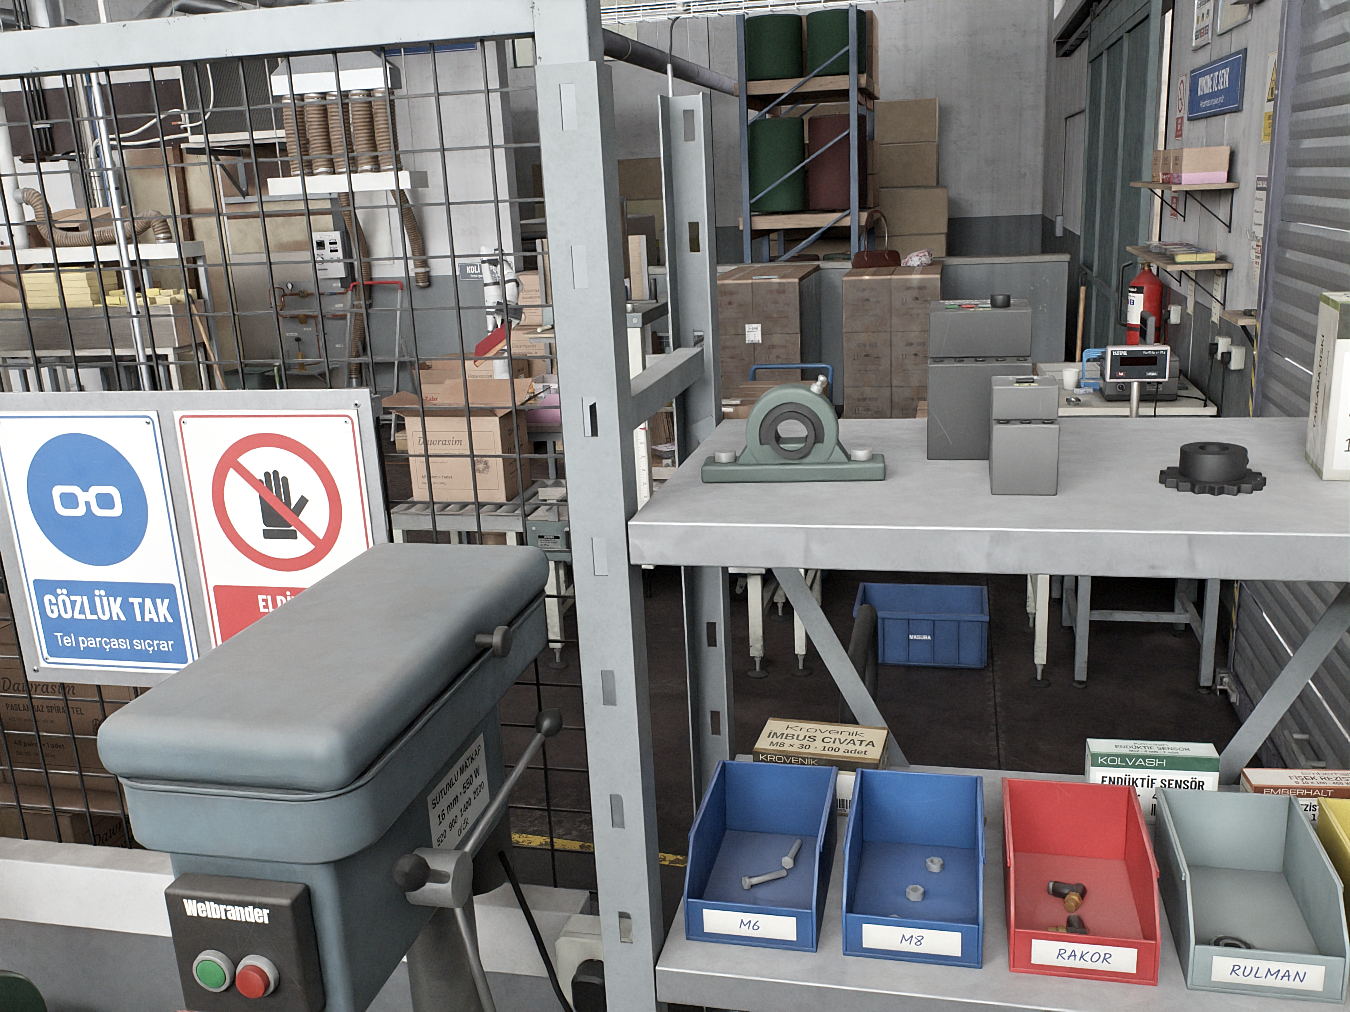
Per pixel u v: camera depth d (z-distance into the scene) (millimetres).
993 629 4847
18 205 7257
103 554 1307
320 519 1235
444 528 4688
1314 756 3215
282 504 1240
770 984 899
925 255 7980
